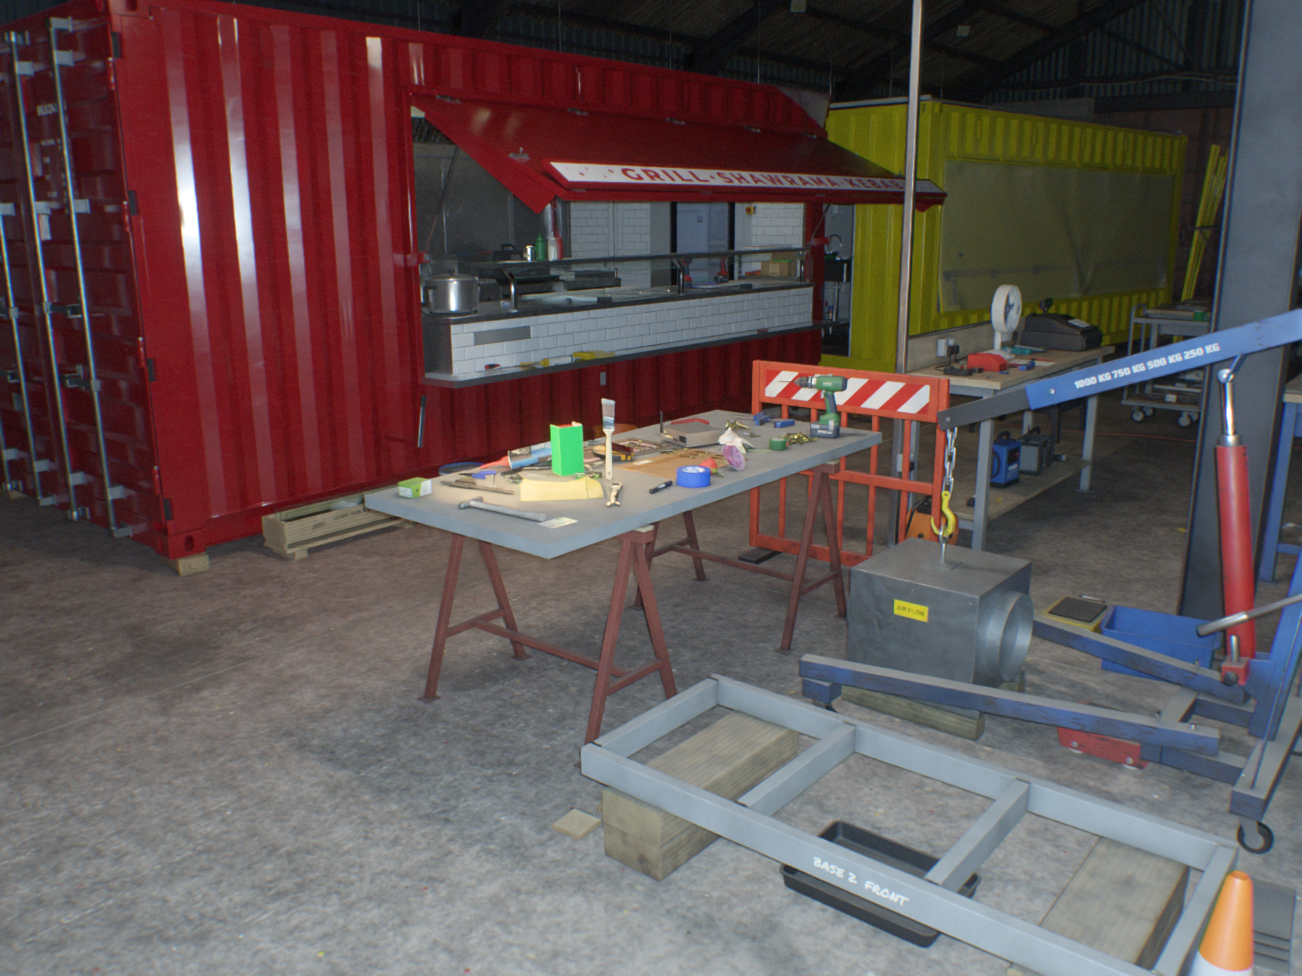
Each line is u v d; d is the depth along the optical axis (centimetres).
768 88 825.2
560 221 998.9
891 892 229.0
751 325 834.4
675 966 242.0
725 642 426.8
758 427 455.5
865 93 1904.8
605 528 314.2
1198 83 1981.8
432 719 362.5
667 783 267.6
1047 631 377.2
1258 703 302.8
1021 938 210.5
